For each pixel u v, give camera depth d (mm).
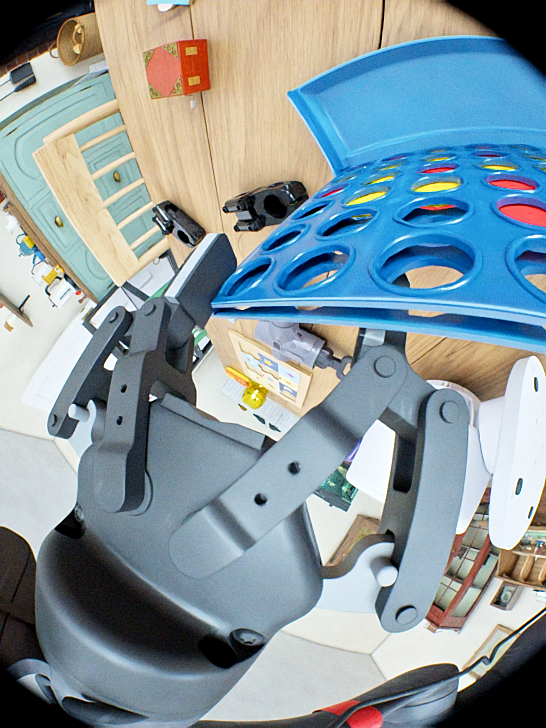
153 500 50
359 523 1600
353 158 147
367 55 57
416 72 56
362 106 106
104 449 51
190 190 296
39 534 835
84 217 334
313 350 410
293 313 70
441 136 87
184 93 125
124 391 61
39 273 1137
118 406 57
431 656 511
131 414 55
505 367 203
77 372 74
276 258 89
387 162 111
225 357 982
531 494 116
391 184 83
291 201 208
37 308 1344
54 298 1251
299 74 101
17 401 1425
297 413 1052
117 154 933
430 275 203
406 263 56
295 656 931
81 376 73
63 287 1274
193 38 78
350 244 65
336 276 57
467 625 539
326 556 1598
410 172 83
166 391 77
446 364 281
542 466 130
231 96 142
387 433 263
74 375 74
